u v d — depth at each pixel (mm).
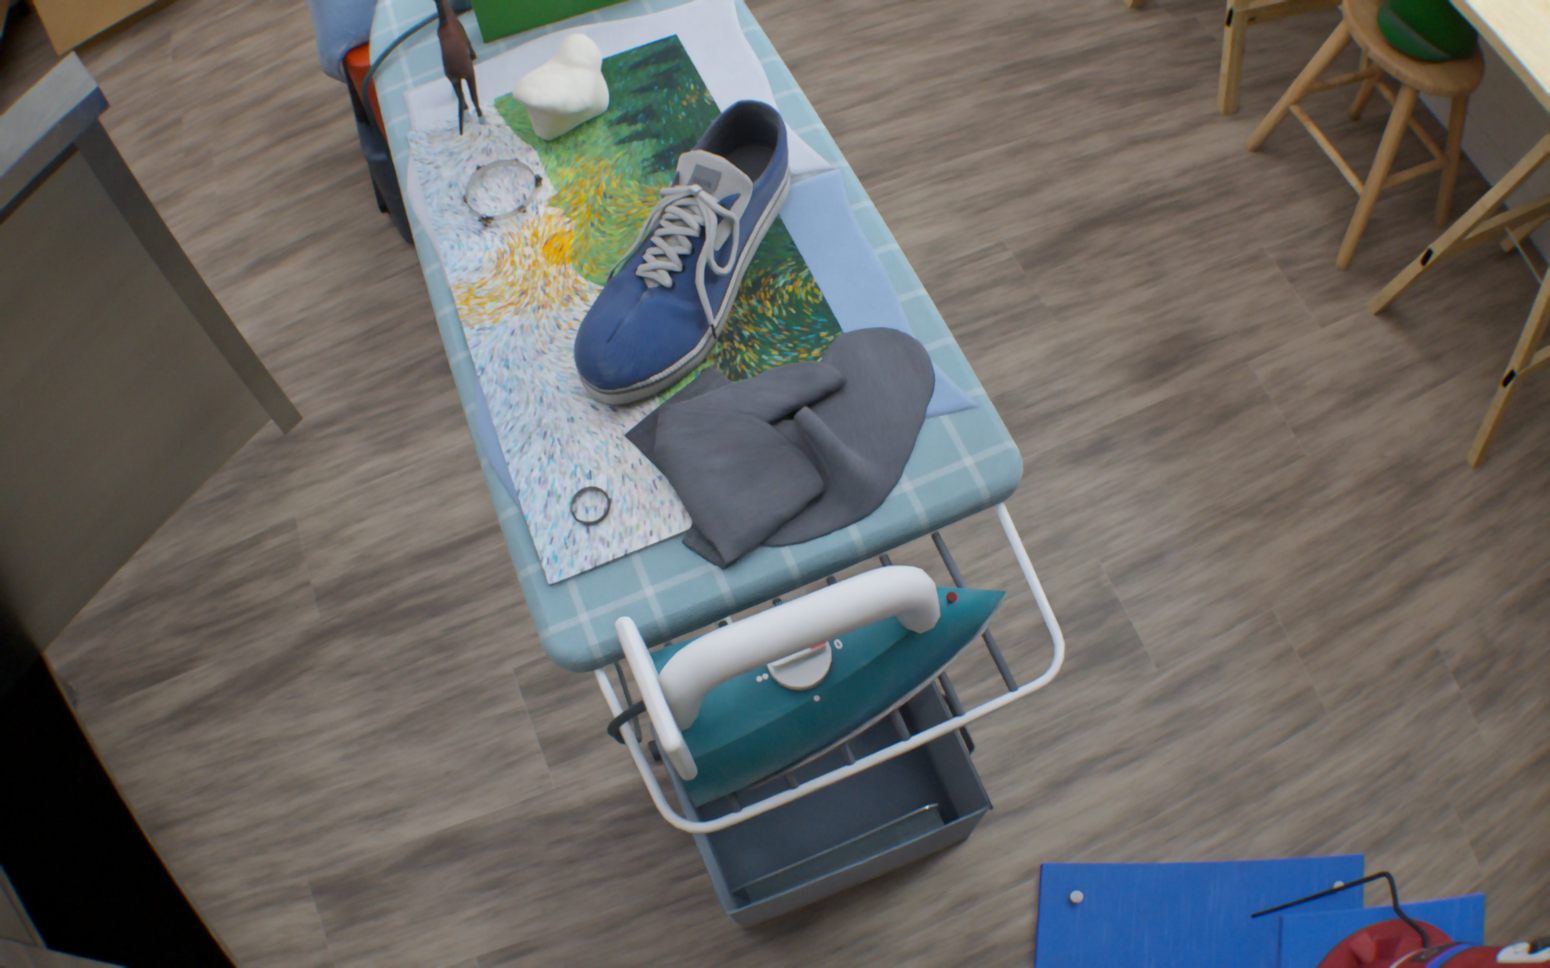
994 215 2023
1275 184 2048
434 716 1658
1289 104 1933
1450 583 1674
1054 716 1625
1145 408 1840
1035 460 1807
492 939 1506
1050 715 1626
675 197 874
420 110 1056
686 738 739
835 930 1503
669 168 998
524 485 866
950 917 1503
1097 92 2158
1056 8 2274
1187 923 1463
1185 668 1645
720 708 747
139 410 1434
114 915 1329
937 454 868
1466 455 1767
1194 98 2151
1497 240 1987
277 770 1621
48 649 1714
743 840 1561
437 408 1893
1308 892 1465
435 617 1728
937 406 886
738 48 1068
